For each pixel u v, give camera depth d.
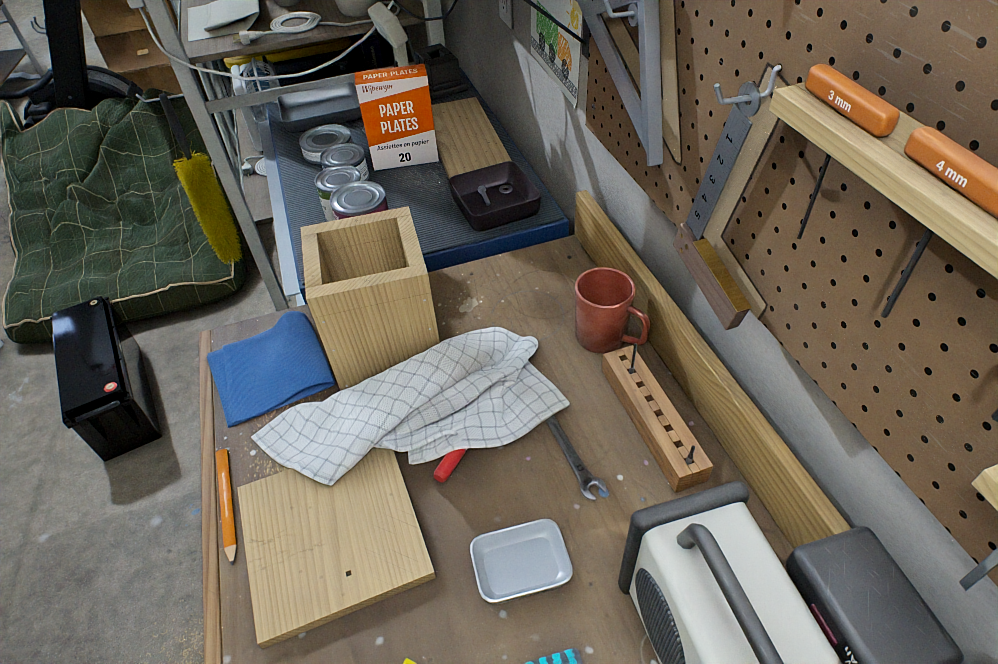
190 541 1.724
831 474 0.669
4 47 4.192
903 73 0.412
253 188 1.955
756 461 0.715
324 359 0.900
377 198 0.983
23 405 2.081
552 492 0.751
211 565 0.710
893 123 0.389
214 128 1.555
